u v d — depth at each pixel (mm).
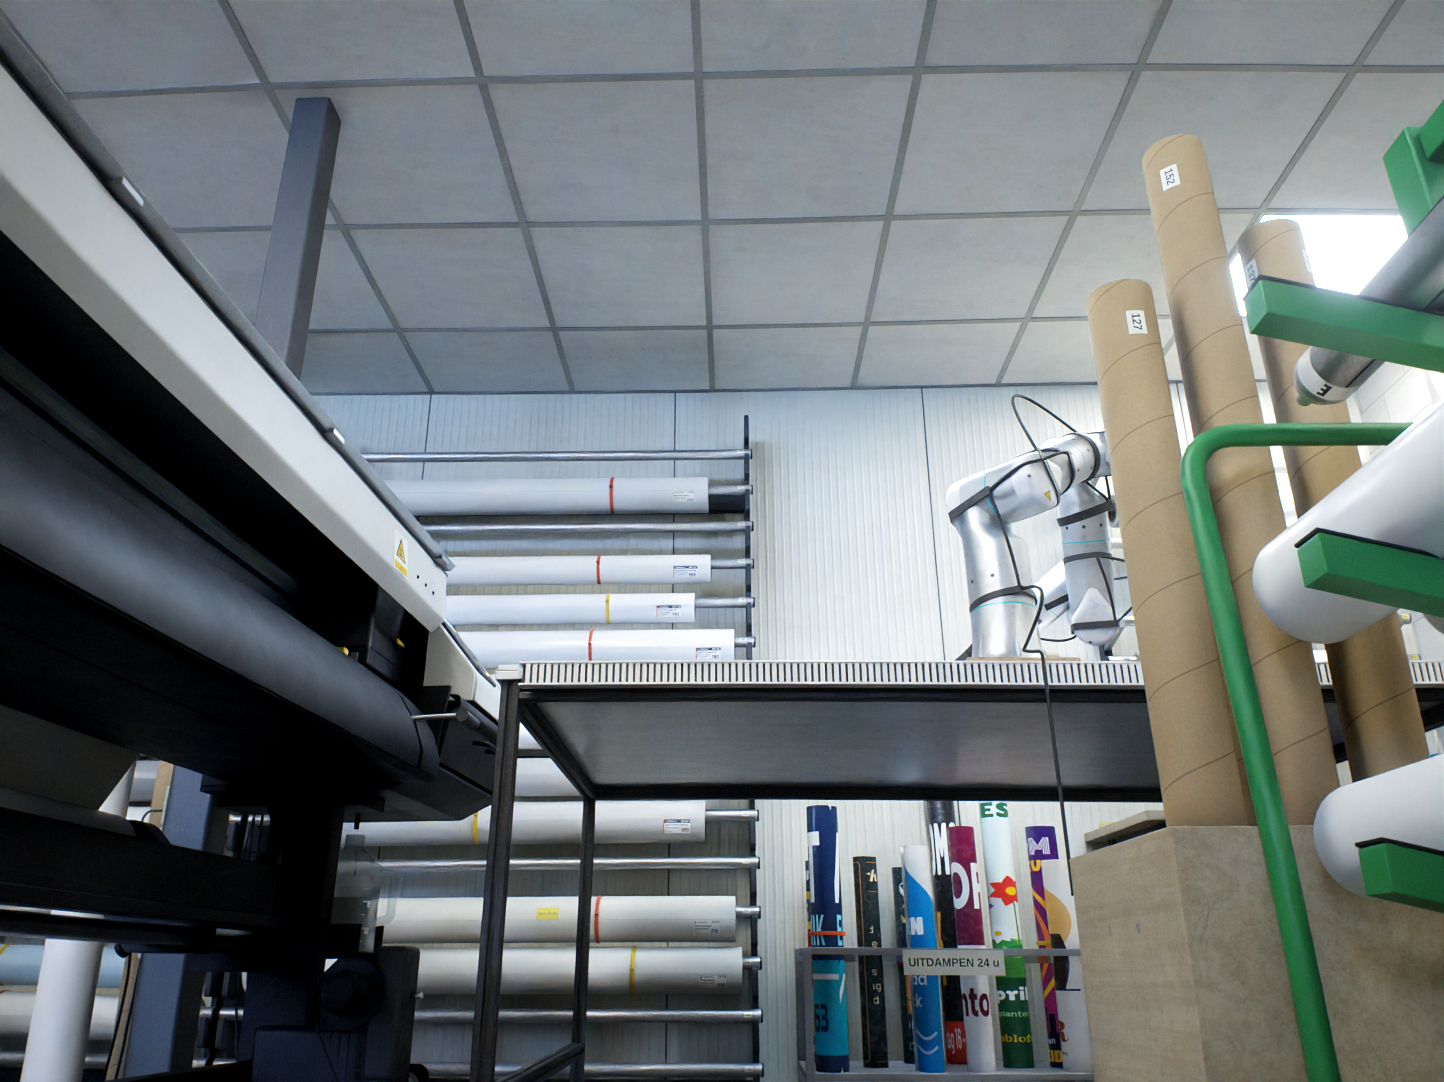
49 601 1027
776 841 3777
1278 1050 1068
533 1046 3564
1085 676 1875
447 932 3403
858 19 2720
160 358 1302
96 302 1184
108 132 3081
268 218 3449
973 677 1880
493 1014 1729
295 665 1474
